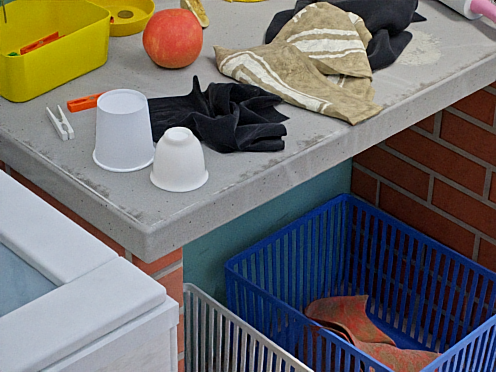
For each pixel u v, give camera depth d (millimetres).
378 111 1685
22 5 1791
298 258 2553
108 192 1533
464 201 2405
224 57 1761
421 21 1912
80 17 1804
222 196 1538
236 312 2470
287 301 2658
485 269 2385
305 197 2543
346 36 1771
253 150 1606
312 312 2321
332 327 2277
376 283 2692
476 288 2472
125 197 1525
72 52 1720
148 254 1490
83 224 1594
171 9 1770
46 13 1828
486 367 2356
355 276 2649
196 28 1749
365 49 1784
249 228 2459
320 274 2631
